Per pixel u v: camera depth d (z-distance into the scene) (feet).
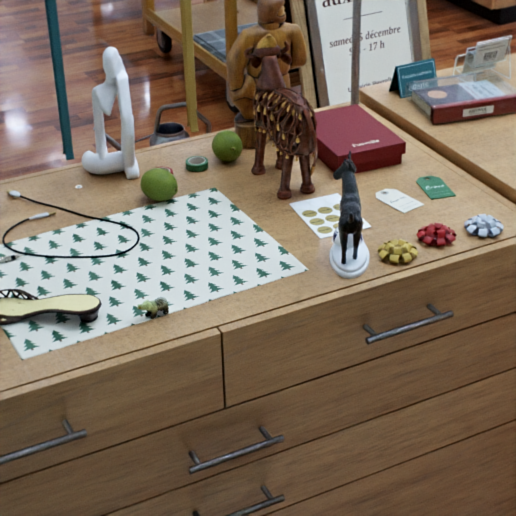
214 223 6.544
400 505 6.877
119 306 5.794
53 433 5.374
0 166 14.008
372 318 6.028
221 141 7.132
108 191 6.929
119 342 5.516
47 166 13.981
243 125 7.343
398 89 8.085
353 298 5.895
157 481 5.835
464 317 6.369
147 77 16.519
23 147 14.483
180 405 5.670
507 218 6.528
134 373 5.438
